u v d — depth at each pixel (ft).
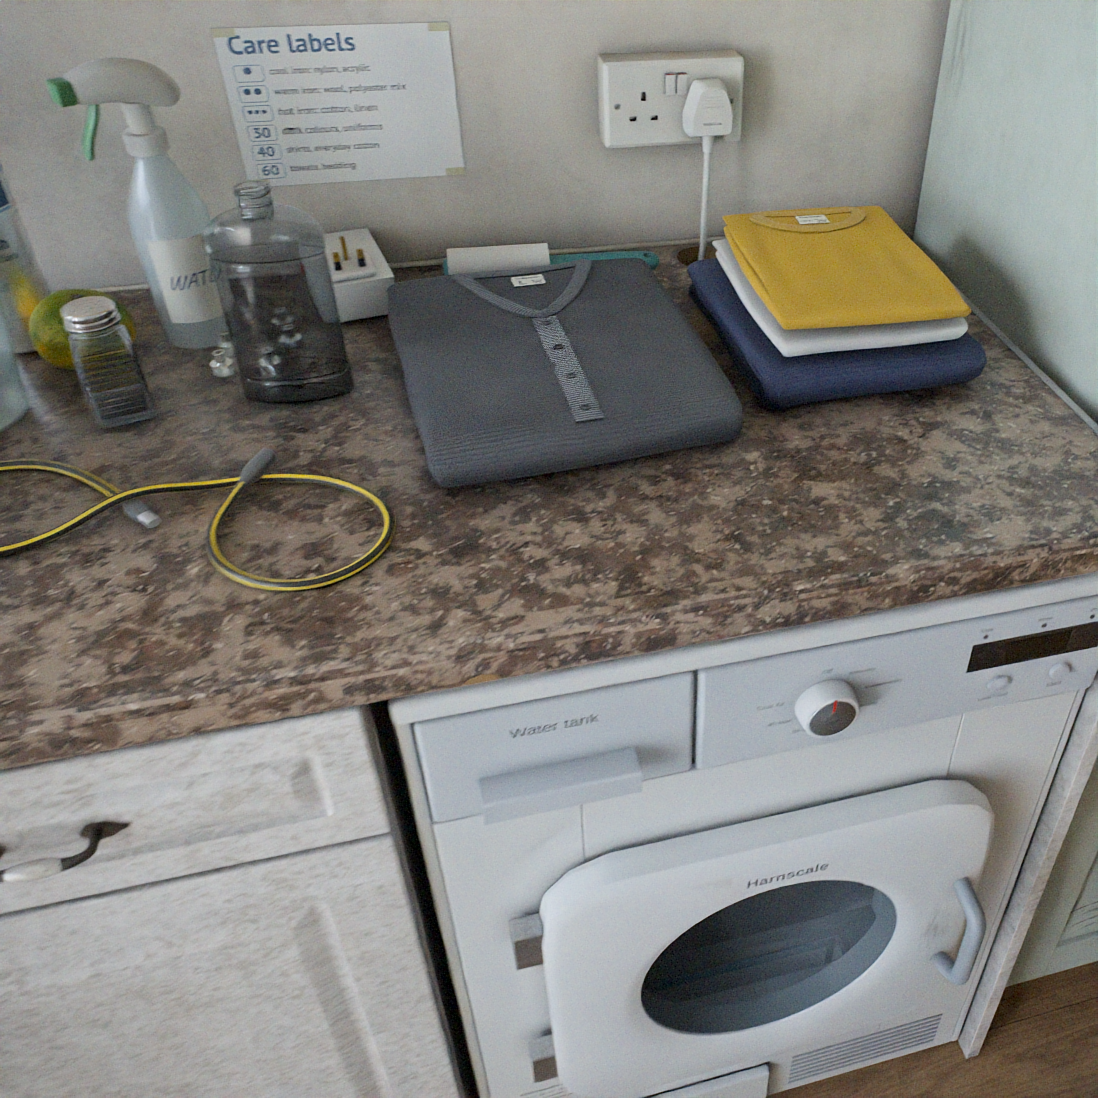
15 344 3.125
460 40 3.362
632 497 2.715
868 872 3.158
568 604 2.388
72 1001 2.620
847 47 3.730
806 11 3.615
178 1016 2.779
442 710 2.430
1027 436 3.017
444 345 3.019
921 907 3.386
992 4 3.427
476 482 2.695
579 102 3.582
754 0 3.544
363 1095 3.296
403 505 2.652
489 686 2.444
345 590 2.396
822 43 3.696
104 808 2.272
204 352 3.210
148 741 2.170
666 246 3.960
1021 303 3.514
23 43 3.040
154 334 3.285
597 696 2.555
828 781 3.066
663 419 2.782
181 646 2.239
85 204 3.340
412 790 2.595
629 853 2.940
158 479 2.697
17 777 2.146
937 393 3.187
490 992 3.232
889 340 3.027
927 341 3.078
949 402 3.148
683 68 3.489
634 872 2.893
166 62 3.169
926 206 4.063
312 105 3.351
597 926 2.925
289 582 2.375
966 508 2.734
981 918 3.301
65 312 2.699
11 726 2.065
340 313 3.335
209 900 2.536
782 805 3.073
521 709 2.509
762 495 2.744
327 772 2.389
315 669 2.207
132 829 2.327
